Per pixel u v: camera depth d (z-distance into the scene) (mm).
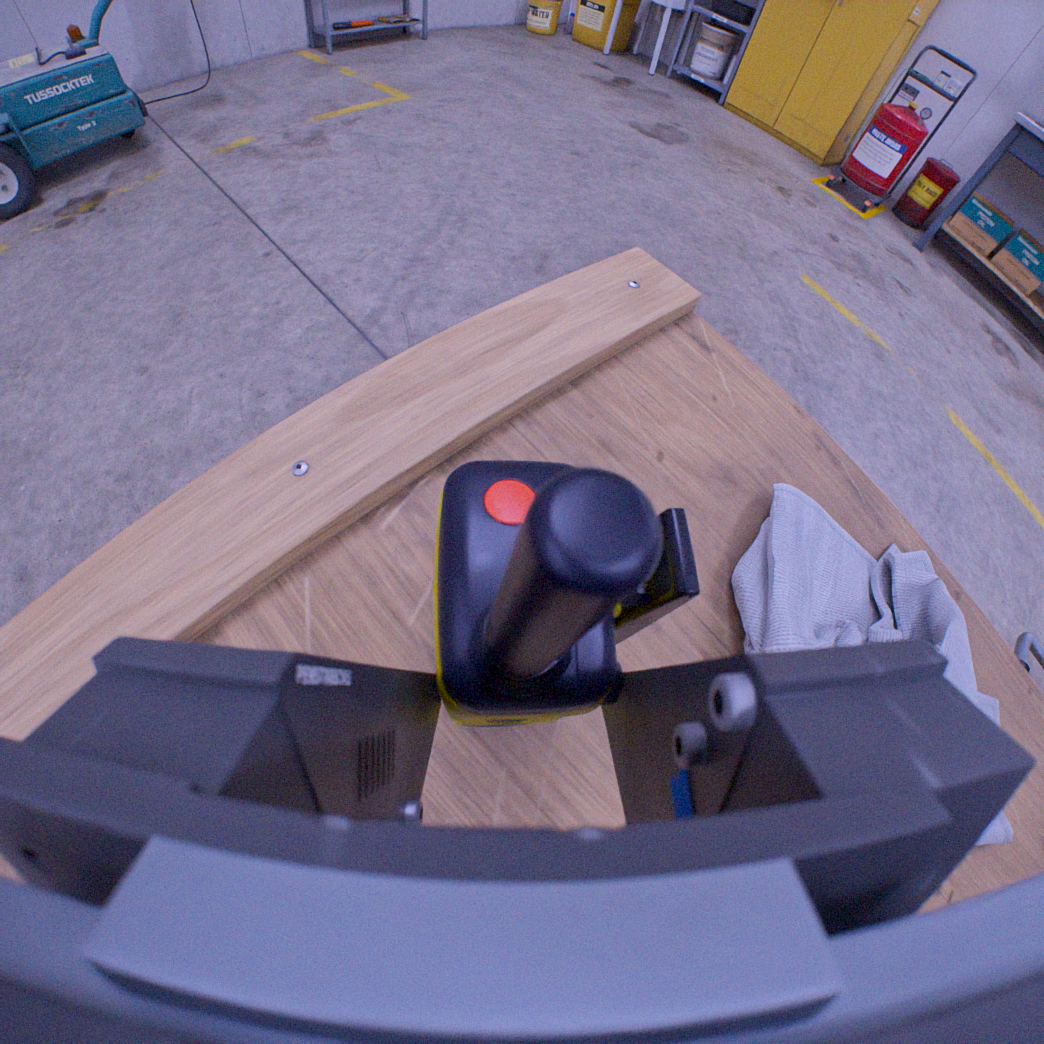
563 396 293
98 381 1062
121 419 1027
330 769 52
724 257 1677
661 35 2523
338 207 1483
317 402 246
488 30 2883
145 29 1668
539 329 290
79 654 173
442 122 1893
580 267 1485
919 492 1334
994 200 2077
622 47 3016
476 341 278
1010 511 1408
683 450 290
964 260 2434
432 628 225
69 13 1388
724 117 2597
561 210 1633
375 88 2046
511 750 208
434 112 1944
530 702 90
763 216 1932
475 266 1413
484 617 91
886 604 251
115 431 1011
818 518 265
